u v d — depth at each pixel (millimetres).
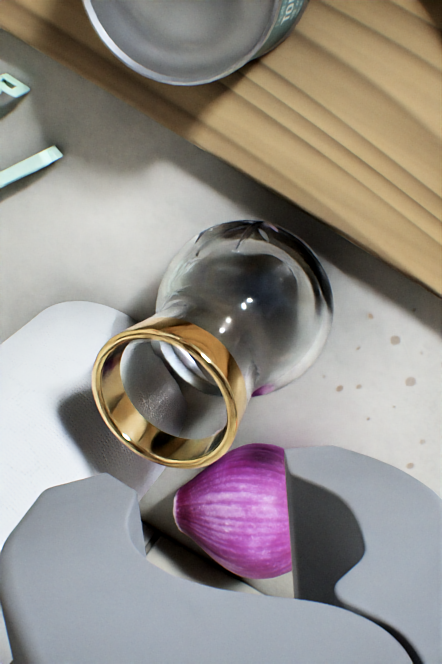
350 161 398
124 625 141
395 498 173
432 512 165
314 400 482
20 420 423
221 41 357
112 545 165
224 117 412
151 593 148
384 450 479
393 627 134
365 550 155
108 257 493
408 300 435
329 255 441
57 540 171
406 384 456
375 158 392
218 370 345
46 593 151
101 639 138
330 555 186
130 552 162
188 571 554
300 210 420
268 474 472
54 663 133
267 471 473
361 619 137
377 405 468
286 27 366
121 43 373
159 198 464
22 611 146
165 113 423
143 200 468
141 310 500
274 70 392
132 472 464
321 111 392
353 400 472
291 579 547
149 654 133
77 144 469
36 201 496
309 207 415
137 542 187
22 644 140
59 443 426
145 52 371
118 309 507
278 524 464
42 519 185
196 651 133
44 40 430
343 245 435
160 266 482
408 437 469
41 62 455
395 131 383
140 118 447
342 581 147
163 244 475
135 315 504
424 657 127
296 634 135
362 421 476
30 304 531
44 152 464
